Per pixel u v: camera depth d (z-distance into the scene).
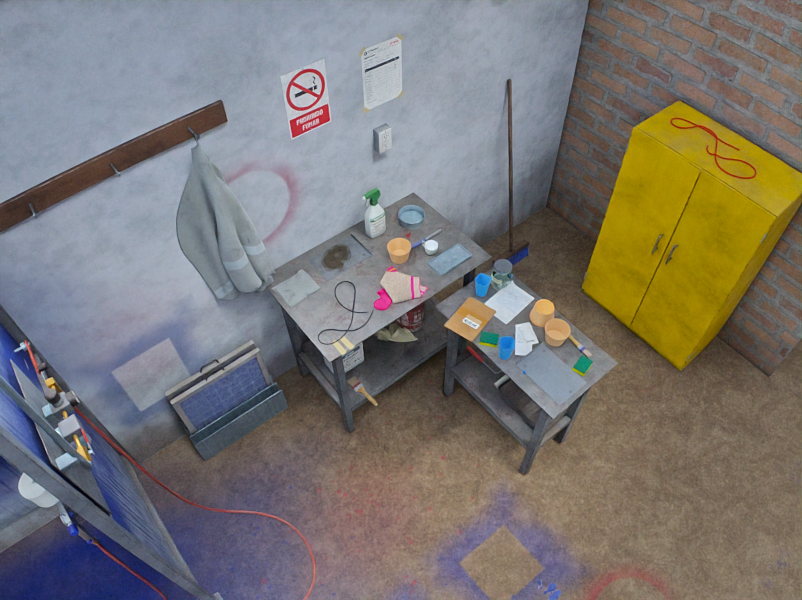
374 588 2.734
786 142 2.629
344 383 2.844
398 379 3.212
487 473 3.093
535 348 2.607
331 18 2.183
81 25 1.618
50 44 1.592
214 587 2.726
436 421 3.286
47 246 1.994
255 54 2.076
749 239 2.589
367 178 2.899
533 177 3.958
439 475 3.090
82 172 1.897
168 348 2.727
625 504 2.969
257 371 3.077
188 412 2.912
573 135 3.756
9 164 1.726
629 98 3.258
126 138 1.952
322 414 3.317
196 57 1.935
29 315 2.110
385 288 2.740
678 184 2.768
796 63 2.397
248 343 3.000
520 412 2.937
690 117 2.881
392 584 2.745
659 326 3.368
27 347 1.967
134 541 1.865
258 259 2.501
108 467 2.416
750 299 3.267
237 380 3.015
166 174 2.149
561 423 2.945
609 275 3.503
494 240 4.136
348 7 2.199
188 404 2.872
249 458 3.151
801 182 2.581
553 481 3.058
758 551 2.779
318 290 2.776
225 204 2.237
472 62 2.851
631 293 3.425
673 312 3.221
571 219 4.191
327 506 2.988
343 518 2.949
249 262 2.475
